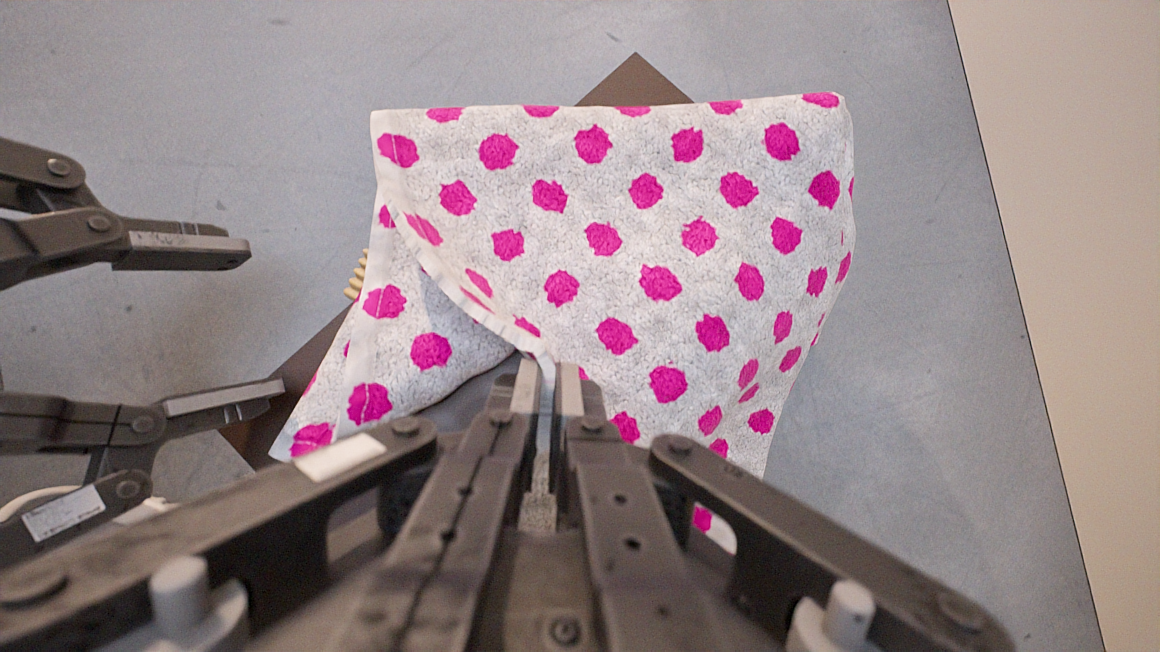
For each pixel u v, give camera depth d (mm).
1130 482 267
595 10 263
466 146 198
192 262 175
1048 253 279
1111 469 274
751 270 200
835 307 280
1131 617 283
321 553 73
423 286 197
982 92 292
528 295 198
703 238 198
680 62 270
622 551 58
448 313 194
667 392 193
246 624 60
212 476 225
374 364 179
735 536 79
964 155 298
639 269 193
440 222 187
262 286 231
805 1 284
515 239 201
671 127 201
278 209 234
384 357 181
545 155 199
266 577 66
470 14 252
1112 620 293
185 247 165
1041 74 261
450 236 187
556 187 201
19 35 218
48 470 215
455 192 197
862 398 281
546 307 199
